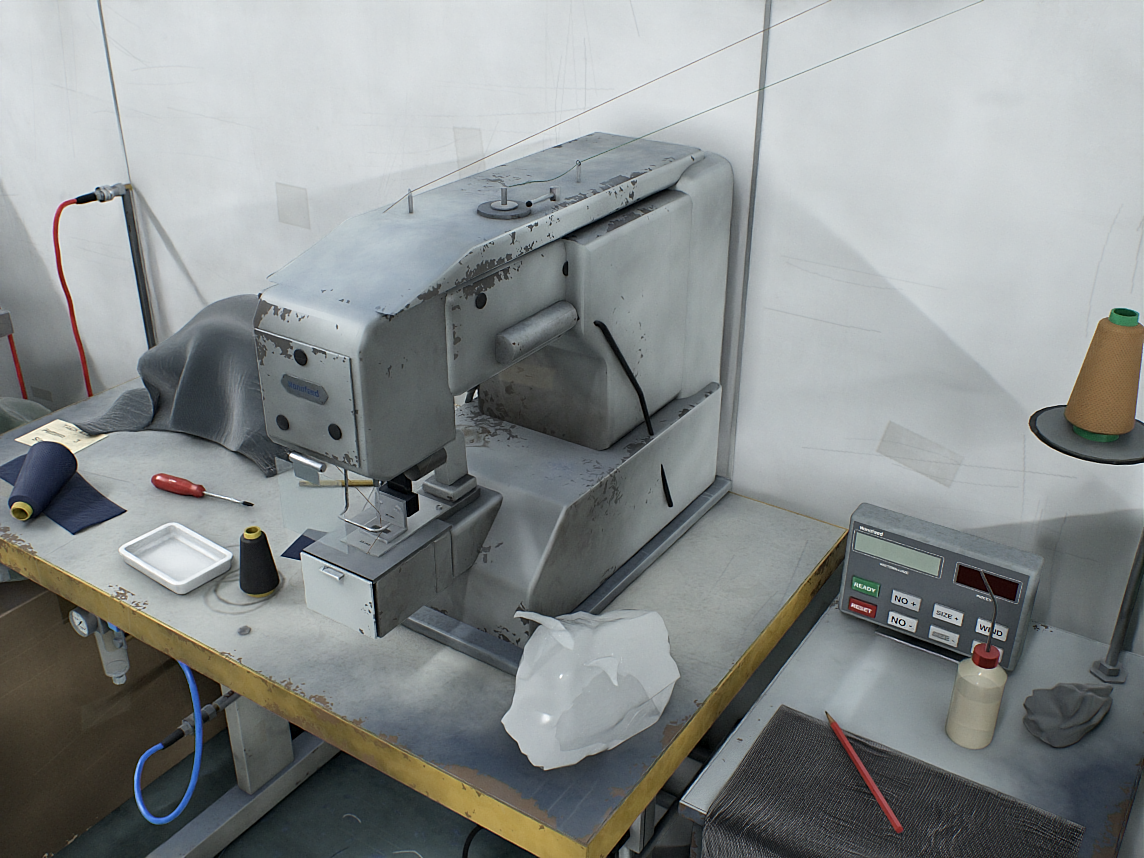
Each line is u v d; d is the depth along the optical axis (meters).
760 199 1.284
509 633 1.104
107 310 2.110
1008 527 1.268
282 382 0.911
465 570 1.095
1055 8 1.043
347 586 0.990
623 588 1.210
